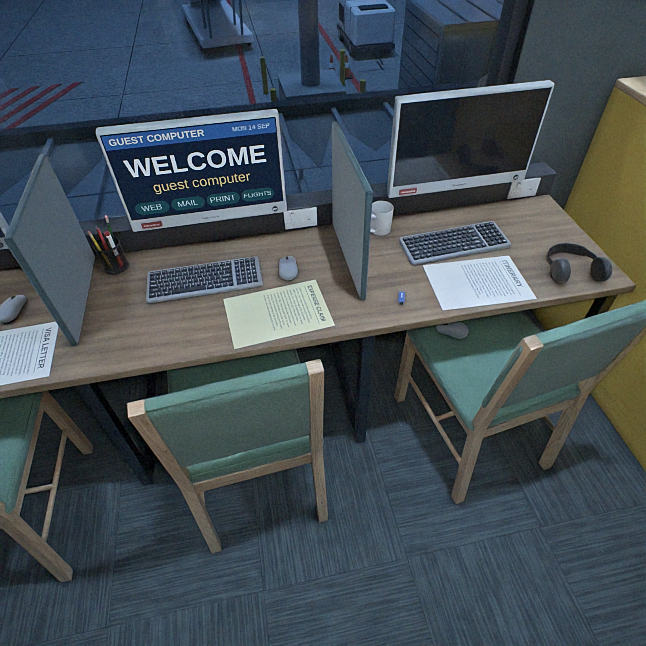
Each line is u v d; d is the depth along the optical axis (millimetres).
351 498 1795
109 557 1668
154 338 1372
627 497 1778
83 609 1560
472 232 1651
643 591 1566
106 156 1331
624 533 1691
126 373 1303
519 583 1588
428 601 1557
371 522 1733
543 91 1455
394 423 2010
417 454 1912
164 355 1329
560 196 2016
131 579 1618
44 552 1478
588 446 1922
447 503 1775
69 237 1424
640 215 1671
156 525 1740
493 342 1678
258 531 1719
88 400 1414
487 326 1726
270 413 1147
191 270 1537
